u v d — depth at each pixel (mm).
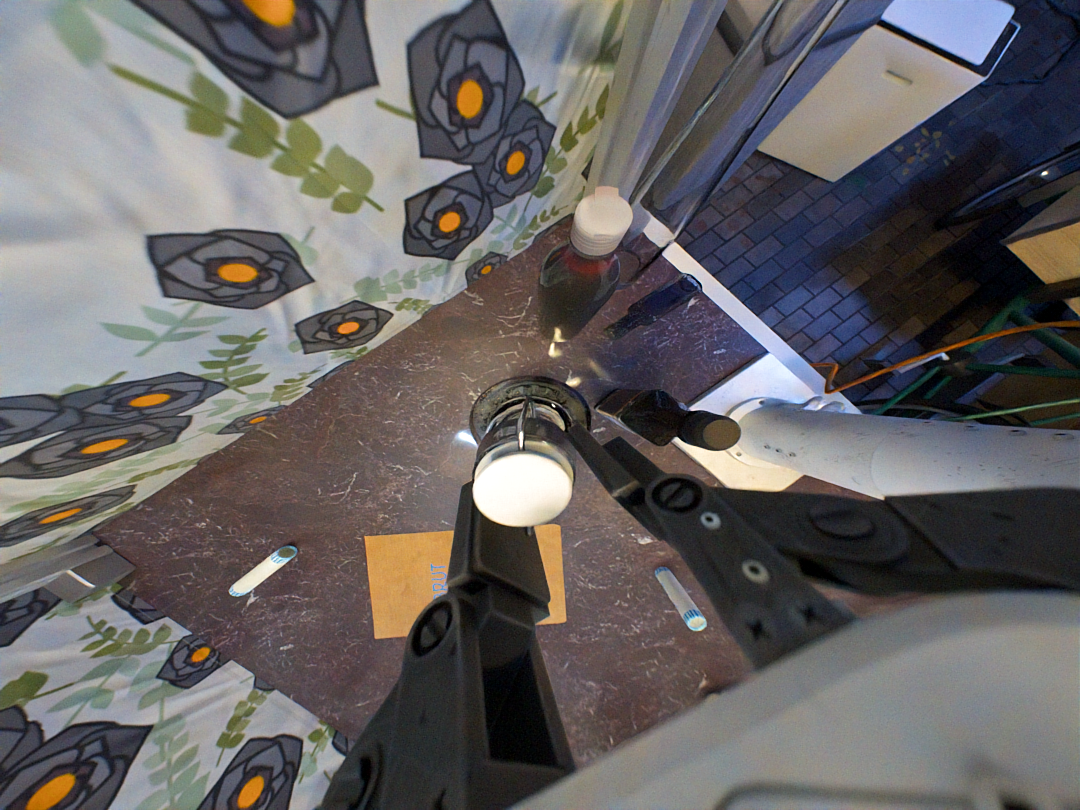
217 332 193
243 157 121
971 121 1330
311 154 135
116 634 317
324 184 150
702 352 378
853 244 1322
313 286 207
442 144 170
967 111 1327
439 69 135
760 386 367
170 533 348
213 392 245
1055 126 1356
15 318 123
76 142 93
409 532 365
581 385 370
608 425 374
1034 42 1331
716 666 397
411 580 366
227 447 348
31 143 89
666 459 381
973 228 1353
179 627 352
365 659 368
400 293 281
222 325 190
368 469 359
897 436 206
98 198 107
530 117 190
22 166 91
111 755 262
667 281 371
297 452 353
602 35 169
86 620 311
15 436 172
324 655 365
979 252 1360
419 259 252
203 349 198
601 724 391
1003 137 1343
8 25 72
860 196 1314
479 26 130
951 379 1037
